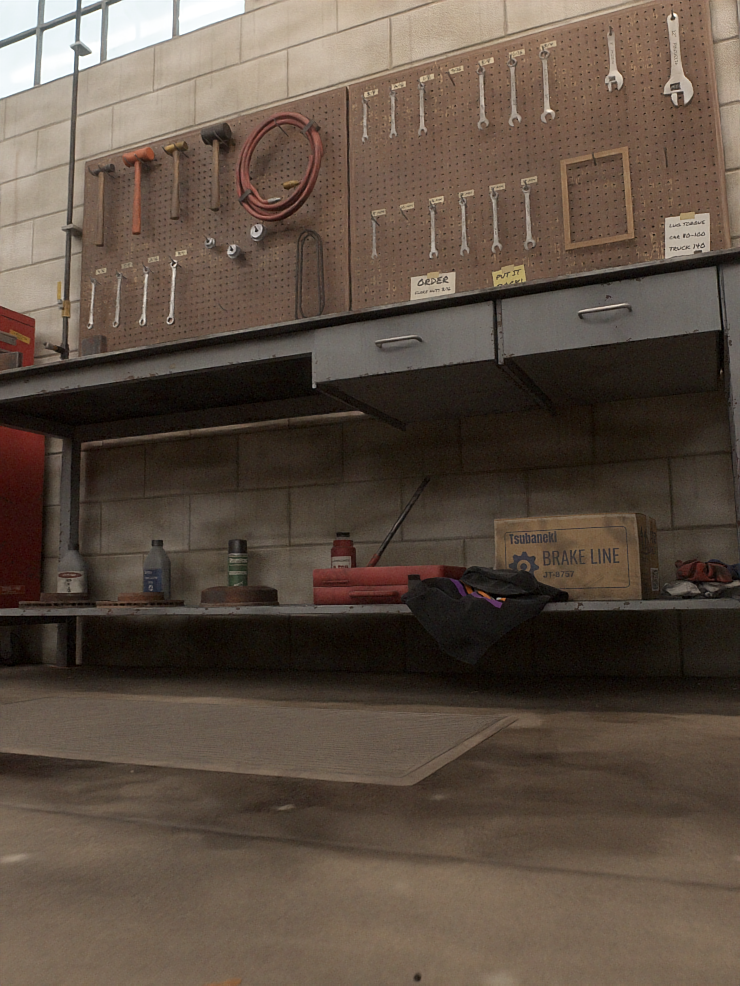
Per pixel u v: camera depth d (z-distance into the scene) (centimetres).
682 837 79.2
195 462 291.8
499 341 178.7
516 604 174.7
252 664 273.7
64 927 60.1
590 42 248.0
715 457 223.6
